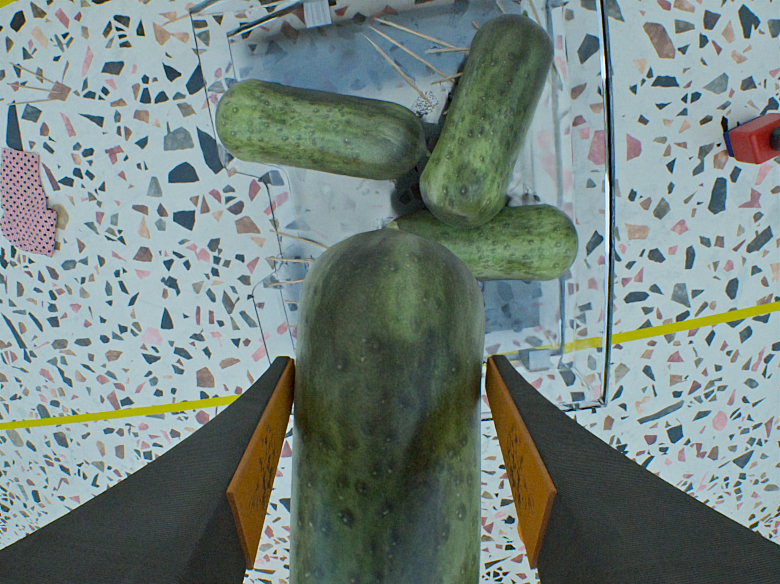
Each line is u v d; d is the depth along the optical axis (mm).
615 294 458
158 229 461
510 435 95
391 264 108
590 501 65
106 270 481
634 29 368
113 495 66
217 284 479
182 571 55
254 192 443
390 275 106
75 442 576
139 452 572
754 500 551
